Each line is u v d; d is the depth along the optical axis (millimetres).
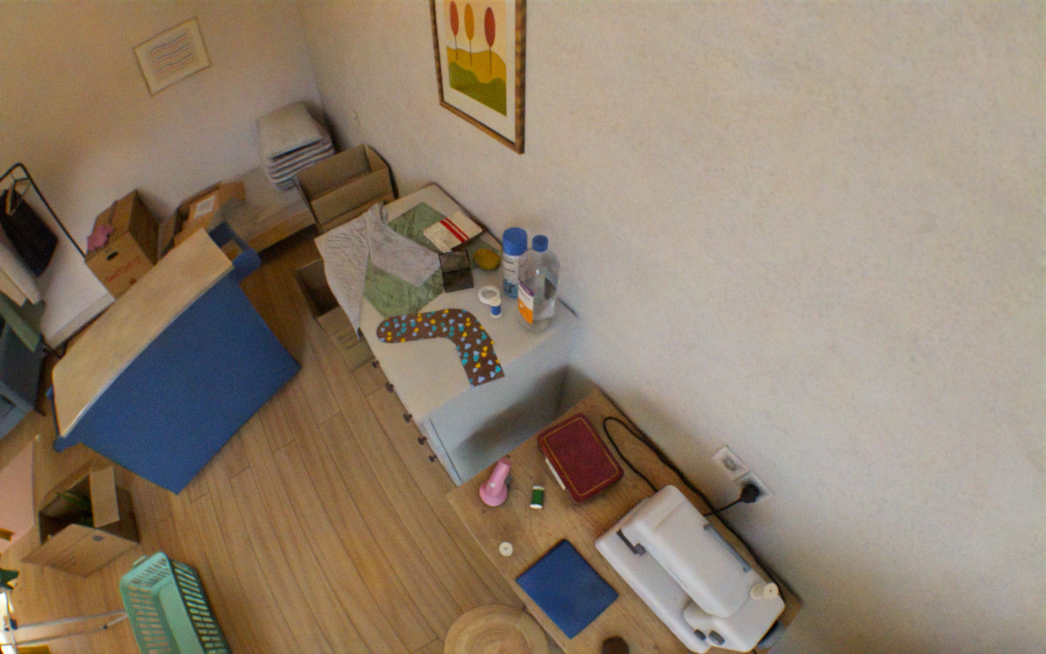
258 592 1287
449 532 1547
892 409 422
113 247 1592
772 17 327
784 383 592
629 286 831
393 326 1014
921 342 354
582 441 983
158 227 2192
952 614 351
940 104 225
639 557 795
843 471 539
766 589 530
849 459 521
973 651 290
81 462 1463
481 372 940
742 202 511
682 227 632
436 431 980
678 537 645
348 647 1206
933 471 377
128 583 1007
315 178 1840
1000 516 271
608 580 832
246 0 1727
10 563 854
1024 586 212
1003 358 252
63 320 1945
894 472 444
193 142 2135
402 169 1702
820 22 286
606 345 1026
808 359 530
